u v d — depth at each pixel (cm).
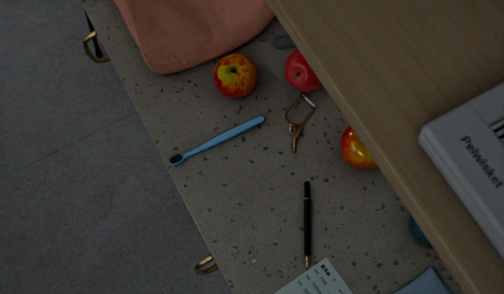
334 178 90.8
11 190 187.6
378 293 83.7
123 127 194.9
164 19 98.3
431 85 45.5
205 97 97.4
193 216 89.3
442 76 45.7
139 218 182.2
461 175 39.4
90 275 175.8
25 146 193.6
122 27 103.6
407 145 43.6
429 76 45.8
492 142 40.2
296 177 91.1
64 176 188.8
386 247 86.3
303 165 91.9
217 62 99.9
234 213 89.2
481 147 40.1
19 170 190.2
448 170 40.7
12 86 202.8
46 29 211.7
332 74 46.2
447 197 41.9
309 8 48.8
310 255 86.2
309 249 85.7
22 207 185.2
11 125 196.9
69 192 186.5
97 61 128.6
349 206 89.0
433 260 85.3
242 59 92.9
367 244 86.6
